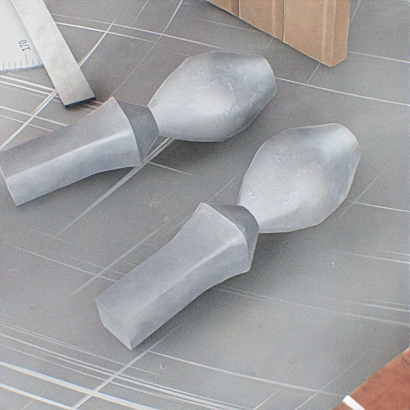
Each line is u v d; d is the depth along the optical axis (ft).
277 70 1.316
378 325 1.008
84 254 1.091
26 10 1.417
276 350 0.990
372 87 1.284
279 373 0.970
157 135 1.174
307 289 1.045
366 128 1.227
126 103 1.163
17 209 1.145
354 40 1.358
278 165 1.045
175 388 0.962
